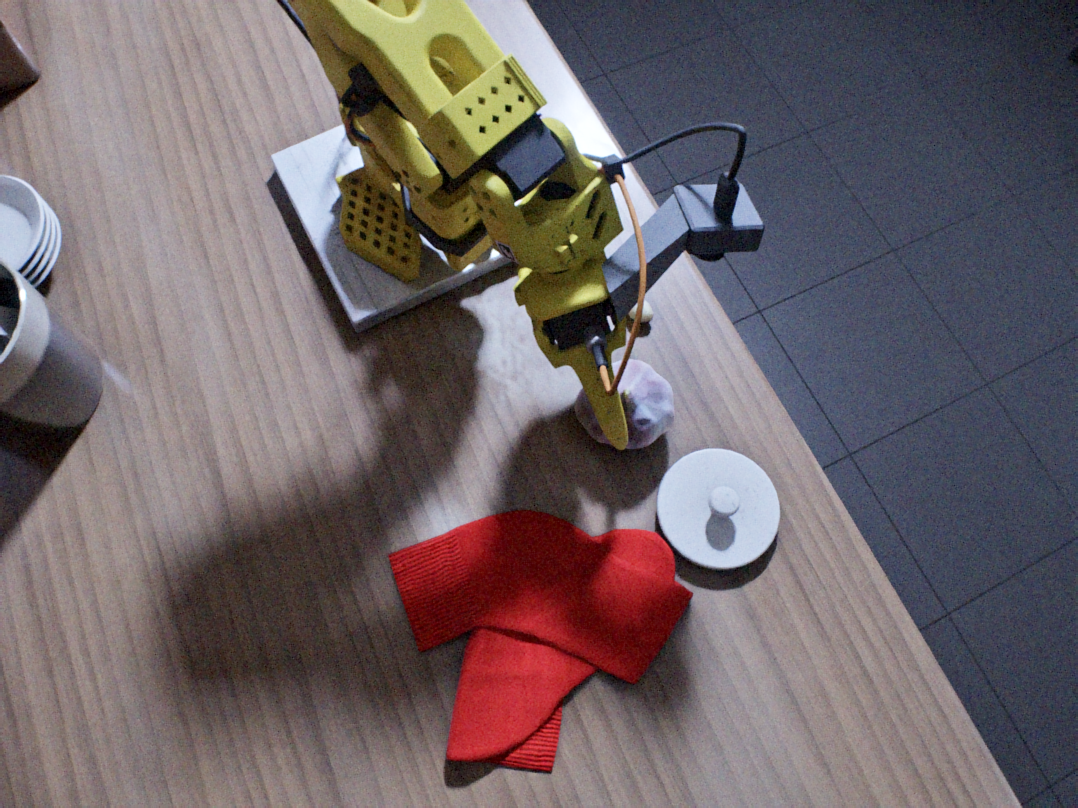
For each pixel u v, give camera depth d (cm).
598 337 43.4
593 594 48.6
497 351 54.6
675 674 47.5
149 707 46.8
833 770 45.7
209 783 45.4
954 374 147.4
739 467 50.8
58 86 62.6
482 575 49.1
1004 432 143.5
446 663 47.8
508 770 45.7
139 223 58.1
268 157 60.0
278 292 56.1
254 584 49.3
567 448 52.3
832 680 47.4
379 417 53.0
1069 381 147.0
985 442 142.9
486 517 50.7
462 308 55.7
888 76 171.2
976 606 133.0
